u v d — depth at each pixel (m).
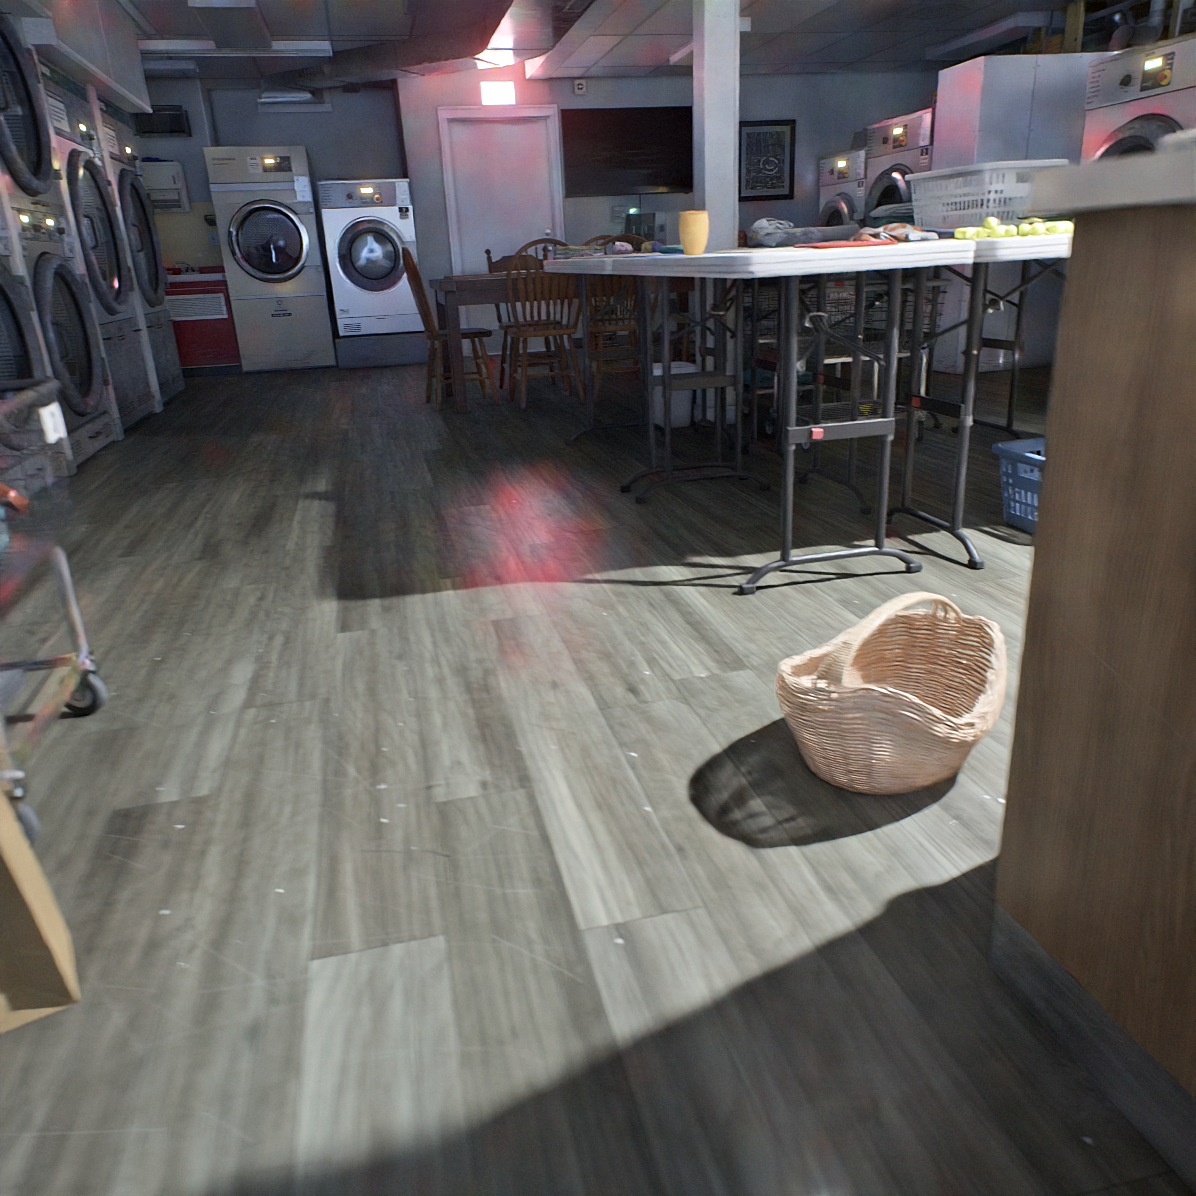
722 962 1.227
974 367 2.530
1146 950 0.926
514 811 1.584
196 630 2.465
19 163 4.278
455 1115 1.031
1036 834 1.068
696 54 4.450
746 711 1.882
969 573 2.582
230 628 2.466
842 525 3.078
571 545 3.019
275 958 1.278
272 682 2.130
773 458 4.094
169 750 1.851
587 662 2.146
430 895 1.386
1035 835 1.070
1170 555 0.837
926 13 6.907
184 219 8.483
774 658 2.116
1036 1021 1.115
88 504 3.900
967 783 1.598
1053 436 0.962
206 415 6.173
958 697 1.756
